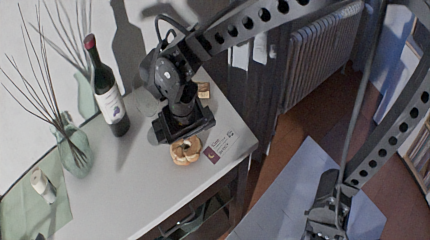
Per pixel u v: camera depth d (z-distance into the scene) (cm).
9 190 62.2
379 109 155.9
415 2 12.4
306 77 149.5
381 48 172.8
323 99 185.7
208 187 74.1
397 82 131.2
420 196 134.2
